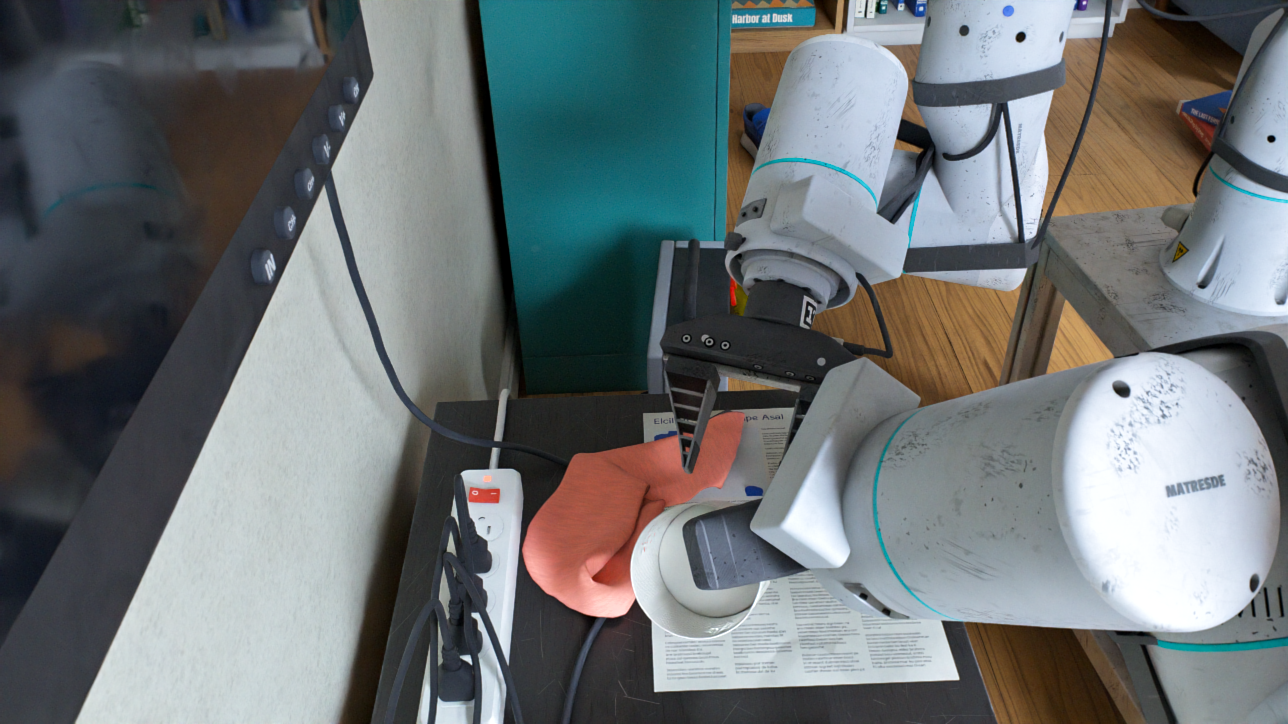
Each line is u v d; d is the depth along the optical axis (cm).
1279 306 105.4
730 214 228.8
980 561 39.0
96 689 42.2
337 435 77.1
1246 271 105.0
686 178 155.9
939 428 42.5
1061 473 34.7
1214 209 105.4
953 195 80.7
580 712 70.3
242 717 57.2
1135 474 34.7
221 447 55.7
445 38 129.8
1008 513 37.0
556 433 93.1
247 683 58.1
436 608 62.2
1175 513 34.9
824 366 70.9
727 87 147.5
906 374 182.1
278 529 64.0
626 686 71.8
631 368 177.5
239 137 33.7
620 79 146.2
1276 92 95.9
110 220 25.2
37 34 22.4
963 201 80.3
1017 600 38.8
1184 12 321.1
